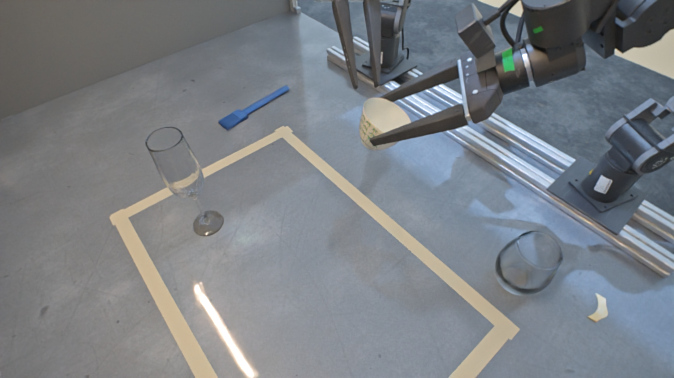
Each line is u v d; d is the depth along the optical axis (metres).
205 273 0.597
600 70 2.232
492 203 0.684
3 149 0.801
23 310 0.557
